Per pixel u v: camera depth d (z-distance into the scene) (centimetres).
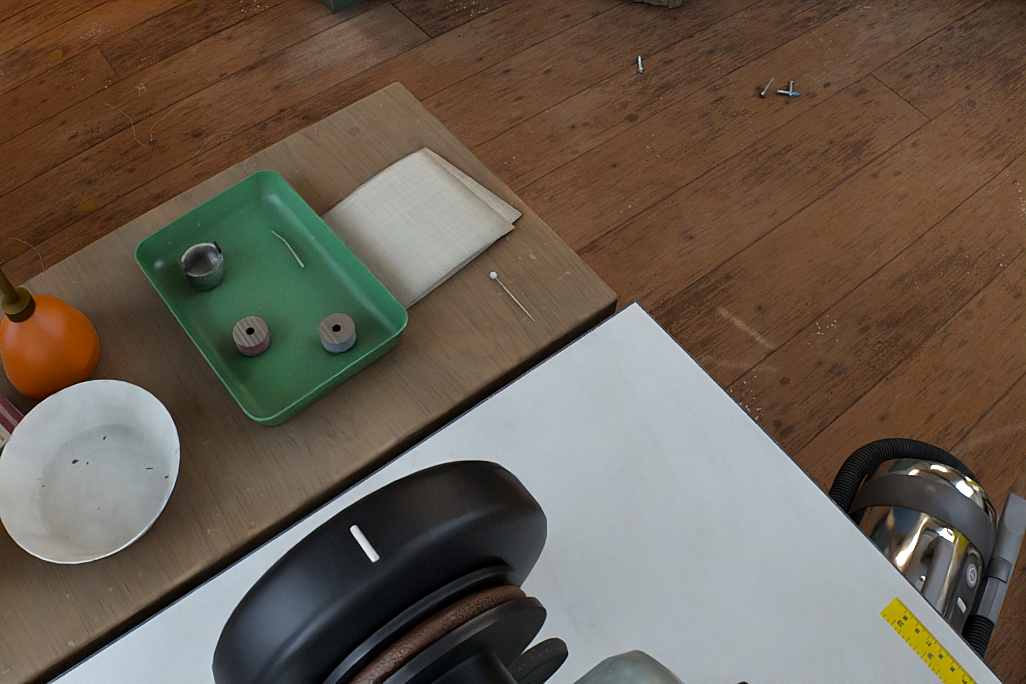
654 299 157.2
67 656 48.2
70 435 55.2
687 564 50.8
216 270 60.5
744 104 184.2
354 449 55.1
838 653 47.7
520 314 60.4
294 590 24.6
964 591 103.1
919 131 180.5
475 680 27.0
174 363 58.6
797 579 50.2
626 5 202.6
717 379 148.3
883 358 150.1
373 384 57.6
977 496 108.5
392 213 64.2
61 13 207.8
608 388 57.2
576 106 183.8
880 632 48.2
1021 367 148.6
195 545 51.7
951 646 47.6
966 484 109.0
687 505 52.8
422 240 62.8
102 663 47.8
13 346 54.1
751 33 197.4
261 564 51.1
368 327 59.8
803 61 192.2
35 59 198.1
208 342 59.1
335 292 61.4
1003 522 115.1
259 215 65.3
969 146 178.3
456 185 66.0
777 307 156.1
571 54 192.9
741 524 52.1
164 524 52.5
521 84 187.7
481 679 27.1
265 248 63.6
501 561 28.8
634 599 49.8
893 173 173.7
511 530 28.0
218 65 193.5
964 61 193.8
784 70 190.4
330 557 24.7
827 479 138.1
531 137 179.0
